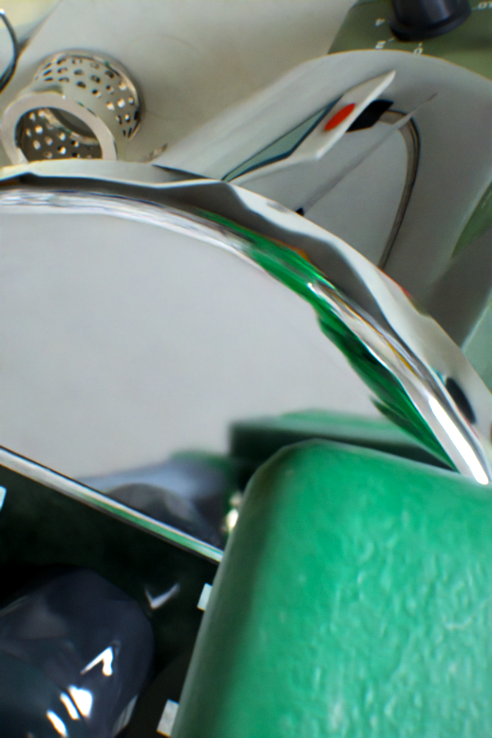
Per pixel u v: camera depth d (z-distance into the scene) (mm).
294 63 681
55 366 220
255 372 211
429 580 59
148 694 231
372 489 60
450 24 583
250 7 668
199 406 215
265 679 58
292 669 58
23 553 230
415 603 59
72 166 222
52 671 201
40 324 218
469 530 60
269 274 206
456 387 210
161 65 703
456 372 213
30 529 228
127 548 224
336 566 59
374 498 60
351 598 59
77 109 684
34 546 229
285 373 209
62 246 213
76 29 703
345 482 60
